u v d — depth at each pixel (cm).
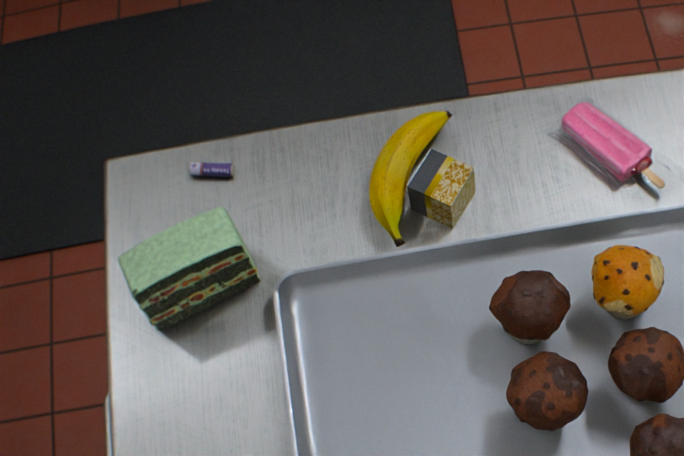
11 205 212.8
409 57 225.1
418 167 105.6
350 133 112.9
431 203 105.7
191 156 112.1
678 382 96.7
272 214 109.5
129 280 96.9
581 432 101.1
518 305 97.6
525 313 97.5
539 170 111.3
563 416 95.4
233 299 106.1
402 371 103.3
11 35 230.1
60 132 219.1
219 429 101.3
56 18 231.6
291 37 227.2
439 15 229.2
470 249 106.3
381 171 107.2
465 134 112.9
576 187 110.6
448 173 105.3
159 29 228.6
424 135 109.3
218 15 229.8
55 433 196.1
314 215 109.4
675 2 231.9
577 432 101.1
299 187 110.6
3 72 225.3
